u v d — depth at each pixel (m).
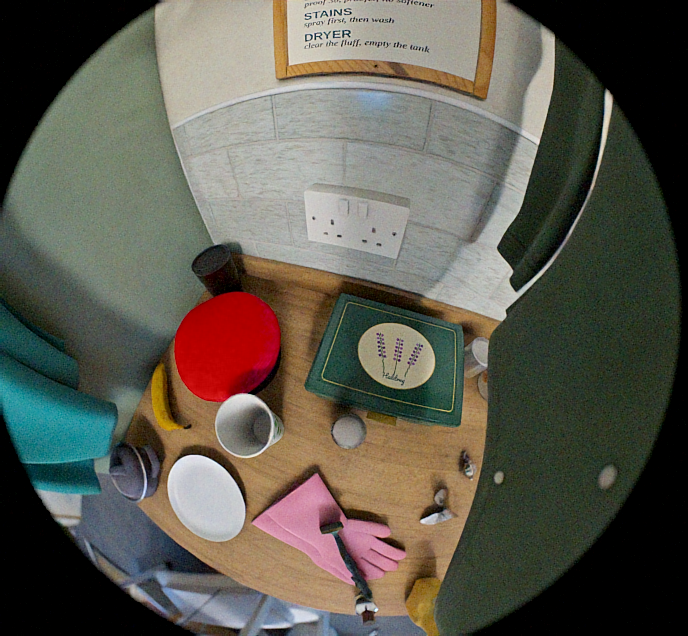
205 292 0.455
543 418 0.073
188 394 0.309
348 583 0.121
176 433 0.261
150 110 0.134
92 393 0.165
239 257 0.440
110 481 0.525
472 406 0.300
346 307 0.327
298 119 0.186
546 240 0.091
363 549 0.160
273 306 0.430
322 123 0.186
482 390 0.316
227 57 0.103
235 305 0.331
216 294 0.376
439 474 0.237
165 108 0.158
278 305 0.432
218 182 0.295
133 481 0.140
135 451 0.183
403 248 0.308
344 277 0.399
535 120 0.080
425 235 0.274
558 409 0.063
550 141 0.062
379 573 0.126
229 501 0.201
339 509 0.206
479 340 0.312
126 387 0.250
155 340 0.327
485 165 0.160
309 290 0.456
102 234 0.164
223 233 0.409
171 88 0.127
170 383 0.316
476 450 0.251
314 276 0.412
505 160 0.141
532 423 0.080
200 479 0.214
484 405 0.298
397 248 0.274
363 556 0.152
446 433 0.278
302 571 0.137
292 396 0.323
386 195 0.239
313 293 0.451
